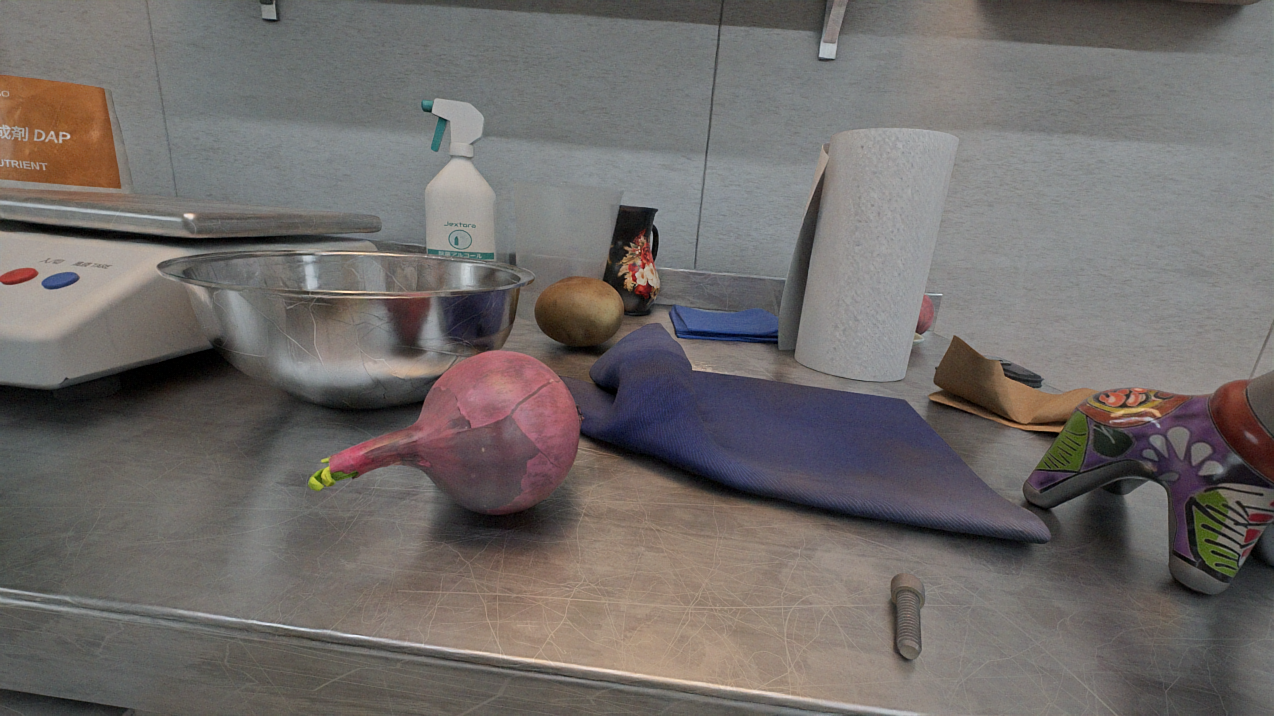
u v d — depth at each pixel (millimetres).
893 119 768
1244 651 184
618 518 231
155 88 845
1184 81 725
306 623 161
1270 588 223
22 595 164
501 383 203
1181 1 697
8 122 569
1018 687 161
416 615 167
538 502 216
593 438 311
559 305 472
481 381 203
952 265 815
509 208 848
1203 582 211
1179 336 815
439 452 196
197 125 855
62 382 281
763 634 172
